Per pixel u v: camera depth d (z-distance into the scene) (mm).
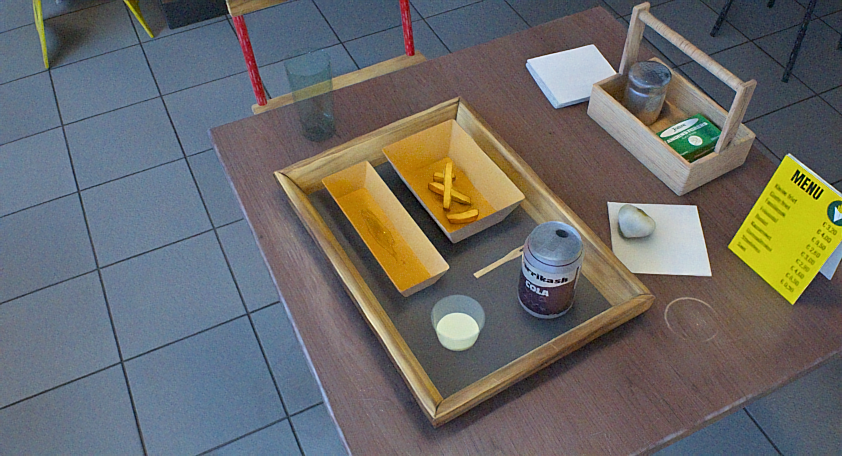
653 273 927
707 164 983
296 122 1117
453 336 860
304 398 1658
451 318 875
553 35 1239
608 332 876
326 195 1012
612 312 840
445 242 956
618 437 794
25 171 2125
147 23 2563
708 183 1022
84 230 1981
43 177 2108
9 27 2573
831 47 2410
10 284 1874
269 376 1695
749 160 1048
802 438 1575
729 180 1024
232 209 2017
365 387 837
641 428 800
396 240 959
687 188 1002
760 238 907
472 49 1220
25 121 2260
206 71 2392
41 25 2313
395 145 1004
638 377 838
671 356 854
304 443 1592
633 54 1064
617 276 880
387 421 810
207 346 1748
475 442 793
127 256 1923
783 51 2399
